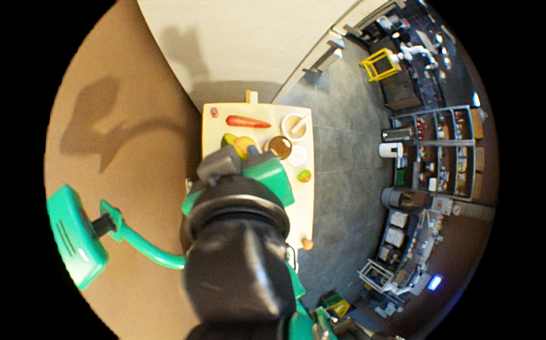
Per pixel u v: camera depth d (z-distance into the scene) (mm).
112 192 178
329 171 1686
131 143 268
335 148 1695
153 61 276
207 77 543
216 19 214
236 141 189
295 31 298
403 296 1251
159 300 201
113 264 105
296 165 500
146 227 309
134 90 231
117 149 204
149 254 123
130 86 205
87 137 87
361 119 1841
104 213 93
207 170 74
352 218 1904
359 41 1893
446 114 909
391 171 2226
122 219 120
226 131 434
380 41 1473
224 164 75
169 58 321
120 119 200
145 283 188
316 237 1711
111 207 102
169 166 564
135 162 294
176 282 370
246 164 99
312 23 251
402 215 1820
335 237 1825
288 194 89
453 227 733
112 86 130
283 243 51
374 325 1271
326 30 272
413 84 1226
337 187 1746
